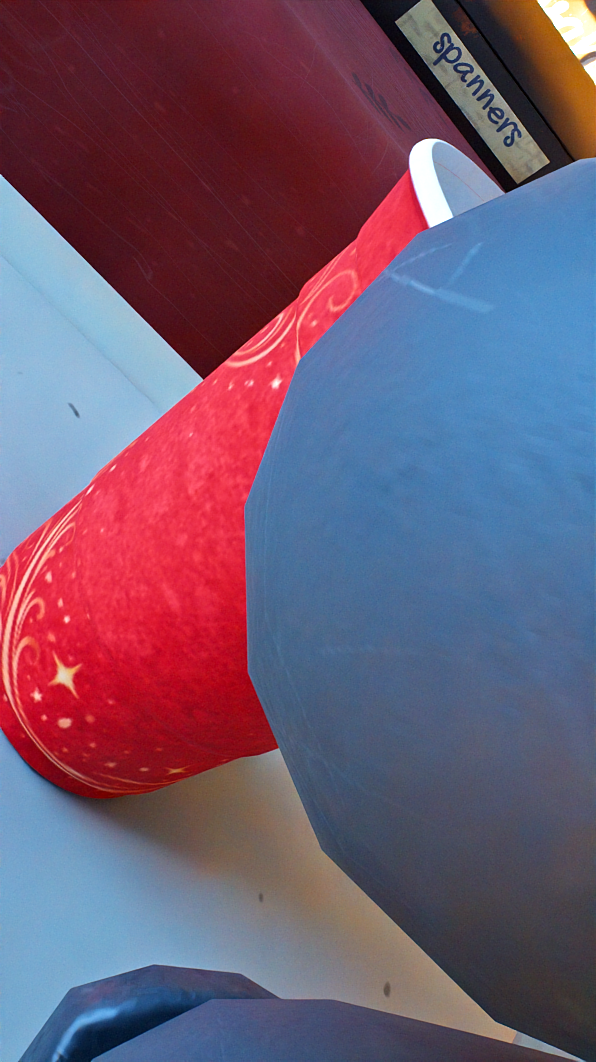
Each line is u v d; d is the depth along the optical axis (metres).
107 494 0.155
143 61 0.397
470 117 0.707
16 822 0.157
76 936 0.154
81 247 0.446
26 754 0.163
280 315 0.148
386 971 0.206
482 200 0.165
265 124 0.405
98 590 0.148
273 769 0.214
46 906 0.153
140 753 0.155
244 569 0.133
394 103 0.556
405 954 0.214
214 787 0.197
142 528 0.145
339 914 0.205
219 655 0.139
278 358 0.137
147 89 0.403
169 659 0.143
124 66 0.399
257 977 0.178
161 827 0.180
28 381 0.222
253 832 0.198
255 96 0.399
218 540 0.135
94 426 0.232
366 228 0.136
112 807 0.174
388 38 0.686
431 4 0.672
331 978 0.193
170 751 0.154
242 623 0.136
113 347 0.256
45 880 0.155
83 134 0.416
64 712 0.155
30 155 0.424
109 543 0.149
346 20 0.583
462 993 0.223
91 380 0.242
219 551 0.135
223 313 0.455
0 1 0.391
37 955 0.147
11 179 0.431
